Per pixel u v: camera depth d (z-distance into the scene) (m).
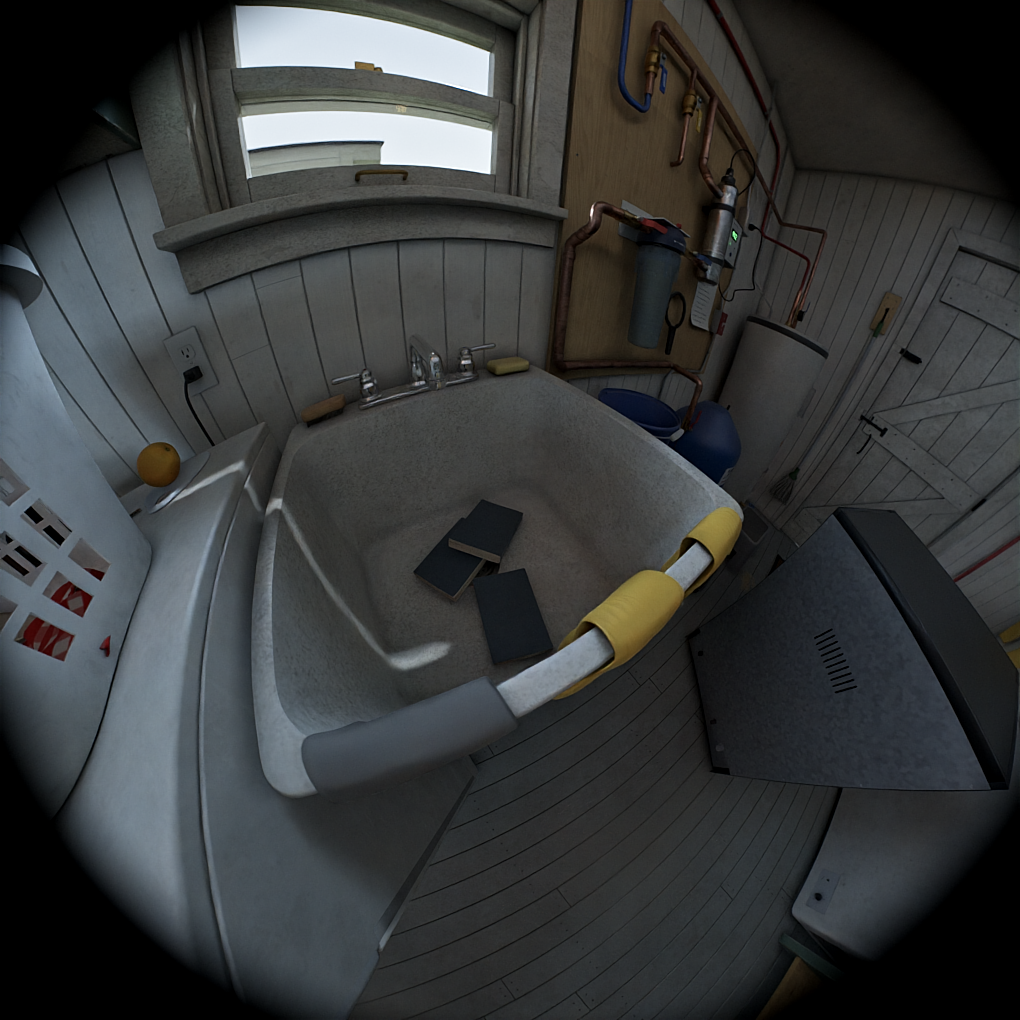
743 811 0.357
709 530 0.250
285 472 0.287
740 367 1.030
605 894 0.237
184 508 0.144
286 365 0.322
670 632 0.966
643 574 0.222
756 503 1.572
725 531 0.244
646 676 0.833
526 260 0.435
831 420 0.894
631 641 0.169
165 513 0.133
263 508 0.242
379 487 0.506
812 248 0.546
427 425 0.492
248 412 0.316
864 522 0.302
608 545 0.539
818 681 0.292
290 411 0.378
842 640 0.268
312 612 0.227
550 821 0.444
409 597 0.491
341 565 0.385
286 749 0.082
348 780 0.077
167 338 0.138
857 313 0.526
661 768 0.555
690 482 0.339
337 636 0.256
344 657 0.244
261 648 0.127
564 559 0.587
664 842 0.346
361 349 0.400
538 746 0.649
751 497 1.602
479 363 0.570
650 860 0.306
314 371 0.366
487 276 0.428
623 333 0.695
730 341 1.094
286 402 0.362
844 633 0.268
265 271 0.196
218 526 0.144
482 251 0.381
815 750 0.220
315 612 0.234
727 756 0.456
